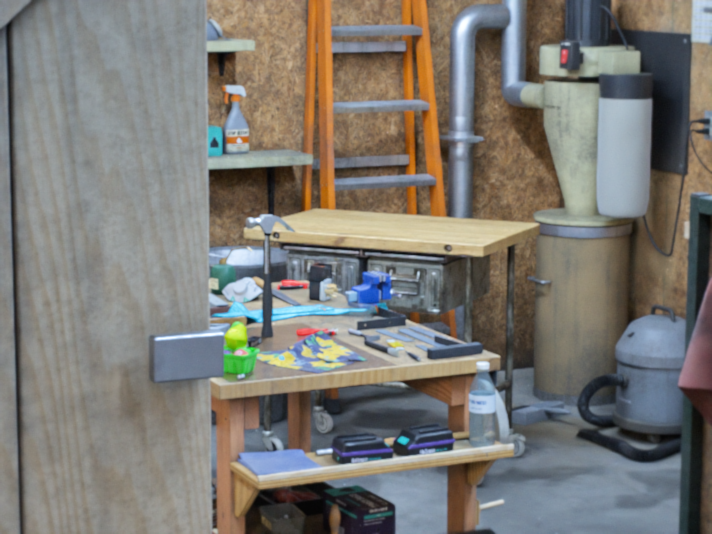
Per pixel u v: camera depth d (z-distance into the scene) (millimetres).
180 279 1177
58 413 1158
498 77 7704
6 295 1133
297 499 5116
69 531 1173
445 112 7619
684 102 7072
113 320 1163
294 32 7268
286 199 7364
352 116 7435
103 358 1164
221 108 7182
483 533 4458
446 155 7652
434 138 7317
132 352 1172
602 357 7292
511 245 6442
